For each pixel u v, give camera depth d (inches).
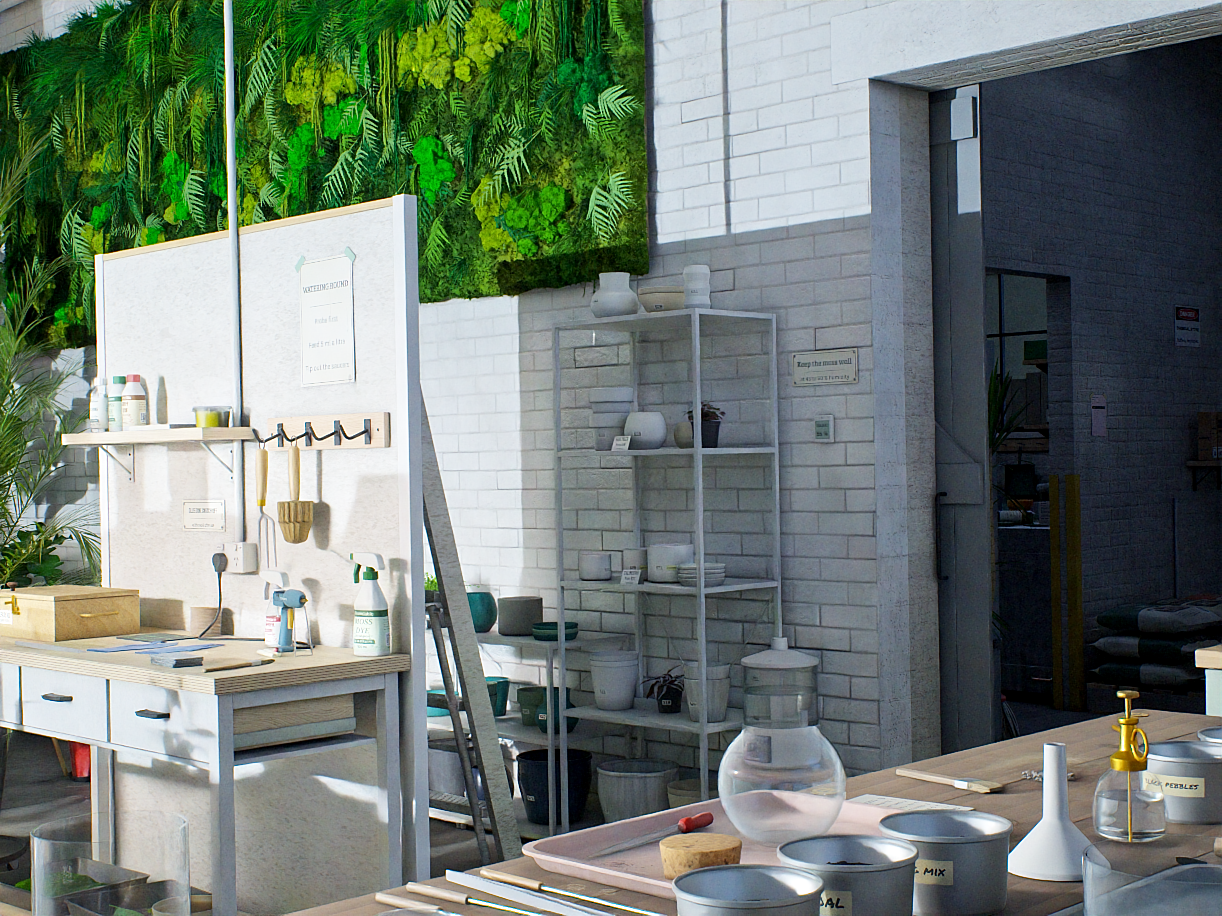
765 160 202.83
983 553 197.93
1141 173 359.84
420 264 242.39
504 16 228.47
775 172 202.01
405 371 148.60
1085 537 341.58
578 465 226.31
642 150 214.16
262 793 165.60
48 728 156.39
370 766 153.31
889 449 194.14
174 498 176.18
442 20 237.78
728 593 208.04
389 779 147.80
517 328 234.35
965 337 199.18
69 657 151.73
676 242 213.20
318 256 157.68
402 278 148.69
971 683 199.36
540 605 221.31
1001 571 355.47
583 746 226.46
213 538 171.07
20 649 159.38
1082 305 341.86
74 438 178.81
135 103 292.09
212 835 136.59
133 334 181.49
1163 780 76.01
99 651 155.65
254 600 166.05
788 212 200.48
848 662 195.42
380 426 150.33
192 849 174.78
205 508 171.74
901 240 196.29
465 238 234.45
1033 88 329.67
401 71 242.18
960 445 199.90
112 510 185.23
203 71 272.84
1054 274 334.37
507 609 219.95
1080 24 173.25
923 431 198.94
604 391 206.31
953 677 201.10
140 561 181.22
